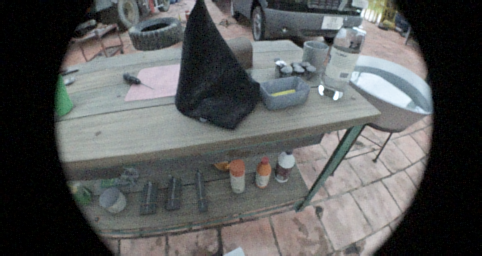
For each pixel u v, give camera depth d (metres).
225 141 0.332
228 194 0.774
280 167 0.744
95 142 0.317
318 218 0.860
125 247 0.714
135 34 2.255
